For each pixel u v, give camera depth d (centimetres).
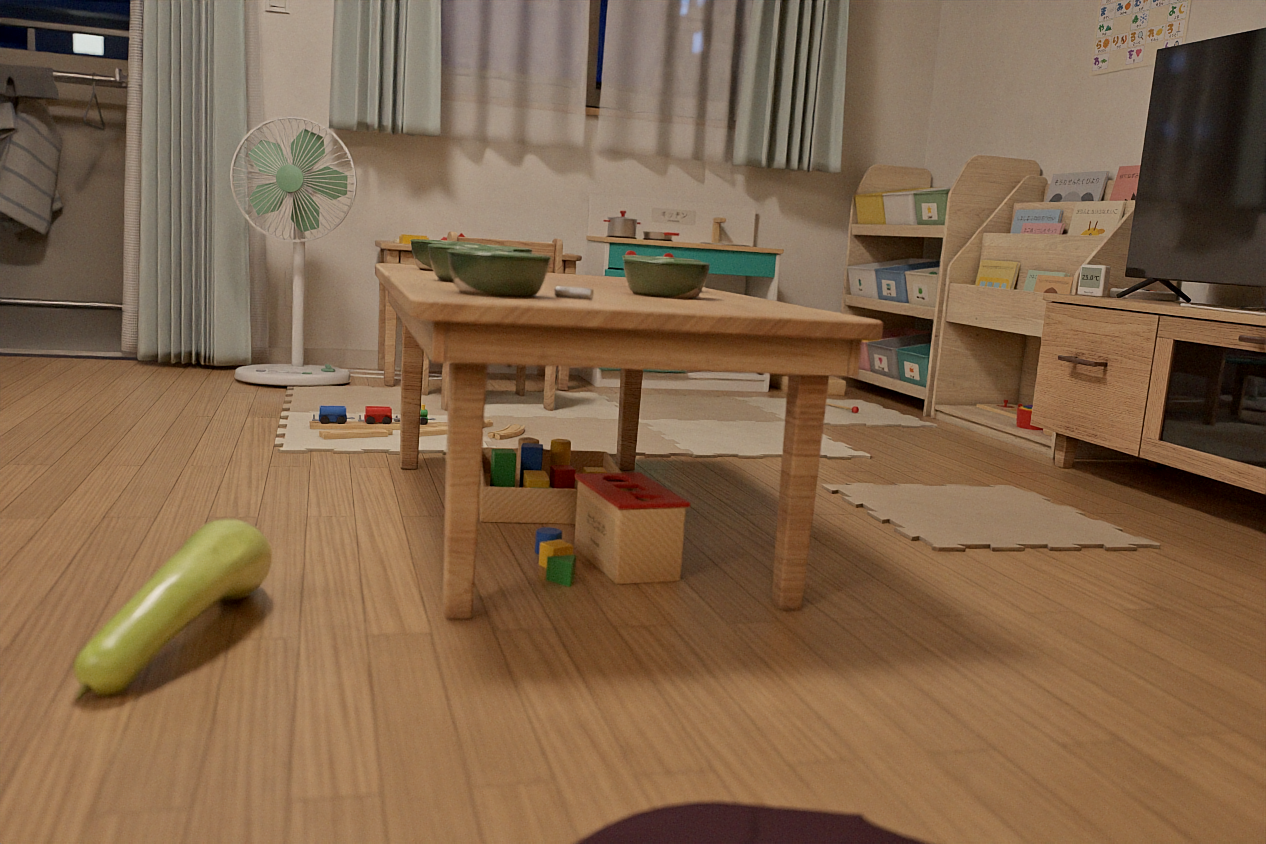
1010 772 105.0
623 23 357.3
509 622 135.8
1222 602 164.9
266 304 347.2
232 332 330.4
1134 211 257.1
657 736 107.5
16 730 99.8
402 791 93.8
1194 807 100.6
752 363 136.4
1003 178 329.8
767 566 167.2
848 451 264.1
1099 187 303.8
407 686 115.1
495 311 123.9
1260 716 122.7
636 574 154.3
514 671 120.9
